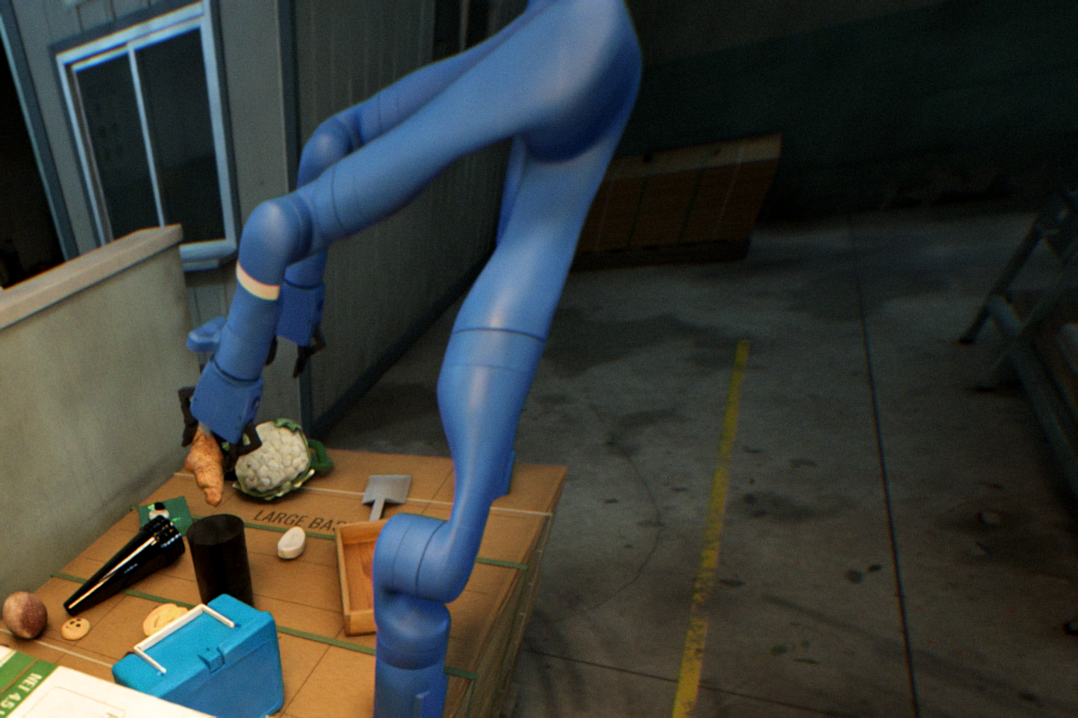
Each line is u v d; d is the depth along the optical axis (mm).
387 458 1496
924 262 3605
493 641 1083
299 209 704
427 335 4375
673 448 2721
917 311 3188
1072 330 2278
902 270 3585
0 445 1275
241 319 801
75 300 1326
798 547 2128
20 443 1315
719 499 2400
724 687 1781
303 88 2437
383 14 2757
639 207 4331
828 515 2214
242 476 1406
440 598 681
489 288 573
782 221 4632
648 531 2348
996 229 3743
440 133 561
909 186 4252
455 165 4014
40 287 1250
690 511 2384
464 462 621
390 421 3486
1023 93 3795
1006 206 3976
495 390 588
